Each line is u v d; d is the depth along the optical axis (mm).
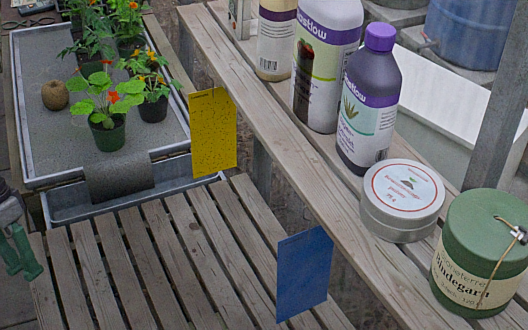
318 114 728
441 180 706
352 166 679
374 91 623
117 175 1214
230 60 861
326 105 720
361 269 548
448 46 2772
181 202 1206
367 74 626
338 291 1902
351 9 679
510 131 656
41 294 863
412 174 640
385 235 588
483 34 2689
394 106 648
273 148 694
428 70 2110
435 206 597
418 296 527
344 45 687
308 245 729
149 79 1434
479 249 475
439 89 1999
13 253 656
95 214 1099
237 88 796
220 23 975
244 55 896
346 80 663
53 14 1805
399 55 2172
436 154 1856
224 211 1218
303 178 656
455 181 1841
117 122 1306
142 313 909
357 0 692
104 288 931
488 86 2747
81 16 1676
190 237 1120
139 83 1310
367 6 3303
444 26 2760
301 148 707
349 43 692
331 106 722
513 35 601
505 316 520
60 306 1057
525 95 638
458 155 1802
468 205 524
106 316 875
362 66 633
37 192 1108
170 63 1720
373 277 539
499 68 624
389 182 619
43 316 822
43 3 1813
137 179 1259
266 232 1192
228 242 1136
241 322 959
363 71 630
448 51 2780
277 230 1206
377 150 667
